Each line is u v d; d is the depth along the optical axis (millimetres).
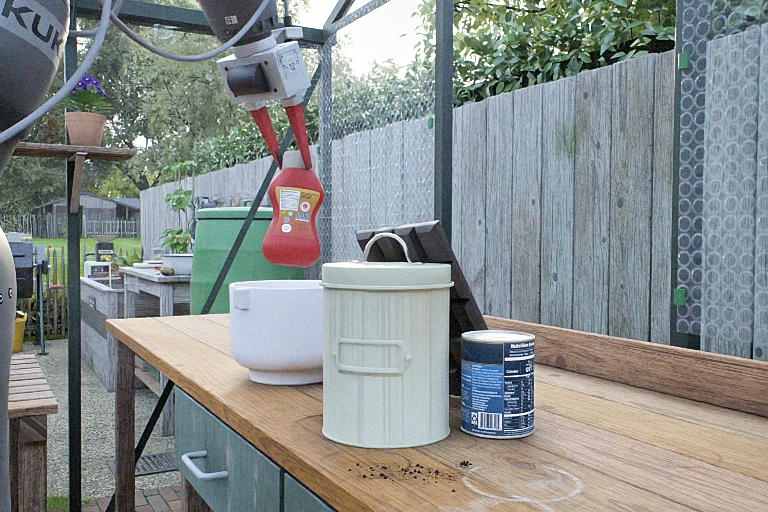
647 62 1987
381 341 804
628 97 2046
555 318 2319
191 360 1368
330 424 845
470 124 2705
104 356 5387
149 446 3873
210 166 12003
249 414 961
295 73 1088
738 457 788
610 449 812
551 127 2323
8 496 609
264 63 1071
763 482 709
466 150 2729
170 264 4132
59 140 45559
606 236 2125
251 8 1040
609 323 2117
